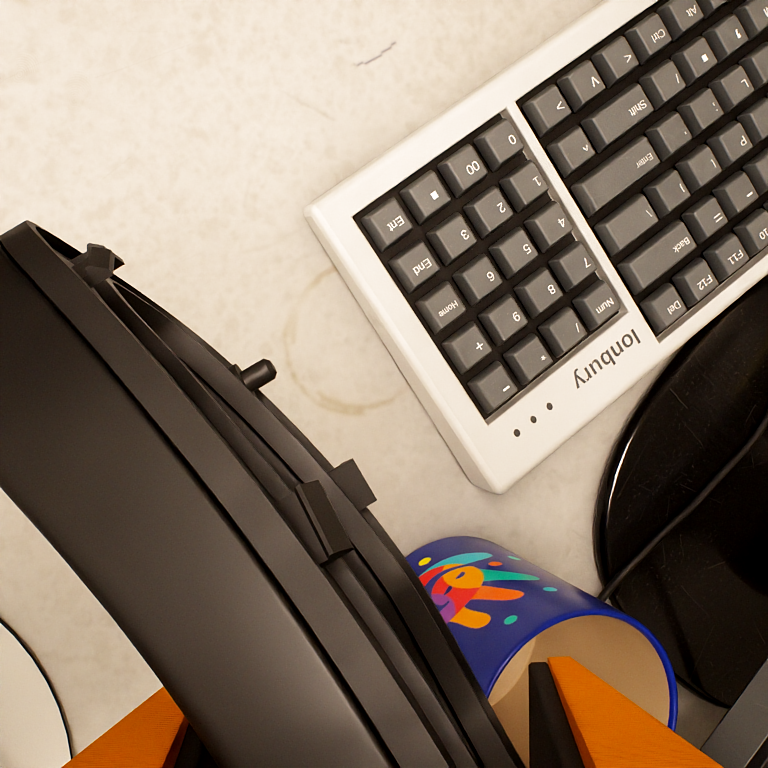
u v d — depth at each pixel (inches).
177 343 5.63
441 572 15.56
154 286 14.69
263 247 15.23
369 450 16.22
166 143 14.55
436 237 15.28
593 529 18.00
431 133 15.33
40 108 13.87
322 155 15.43
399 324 15.24
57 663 14.72
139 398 3.48
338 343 15.84
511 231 15.80
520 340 16.20
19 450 3.48
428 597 5.71
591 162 16.53
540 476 17.47
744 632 18.82
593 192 16.06
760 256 17.49
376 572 5.36
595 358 16.34
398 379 16.28
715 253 16.87
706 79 17.21
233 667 3.17
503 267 15.78
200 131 14.71
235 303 15.16
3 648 14.29
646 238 16.90
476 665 13.30
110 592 3.28
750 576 18.65
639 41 16.34
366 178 15.02
